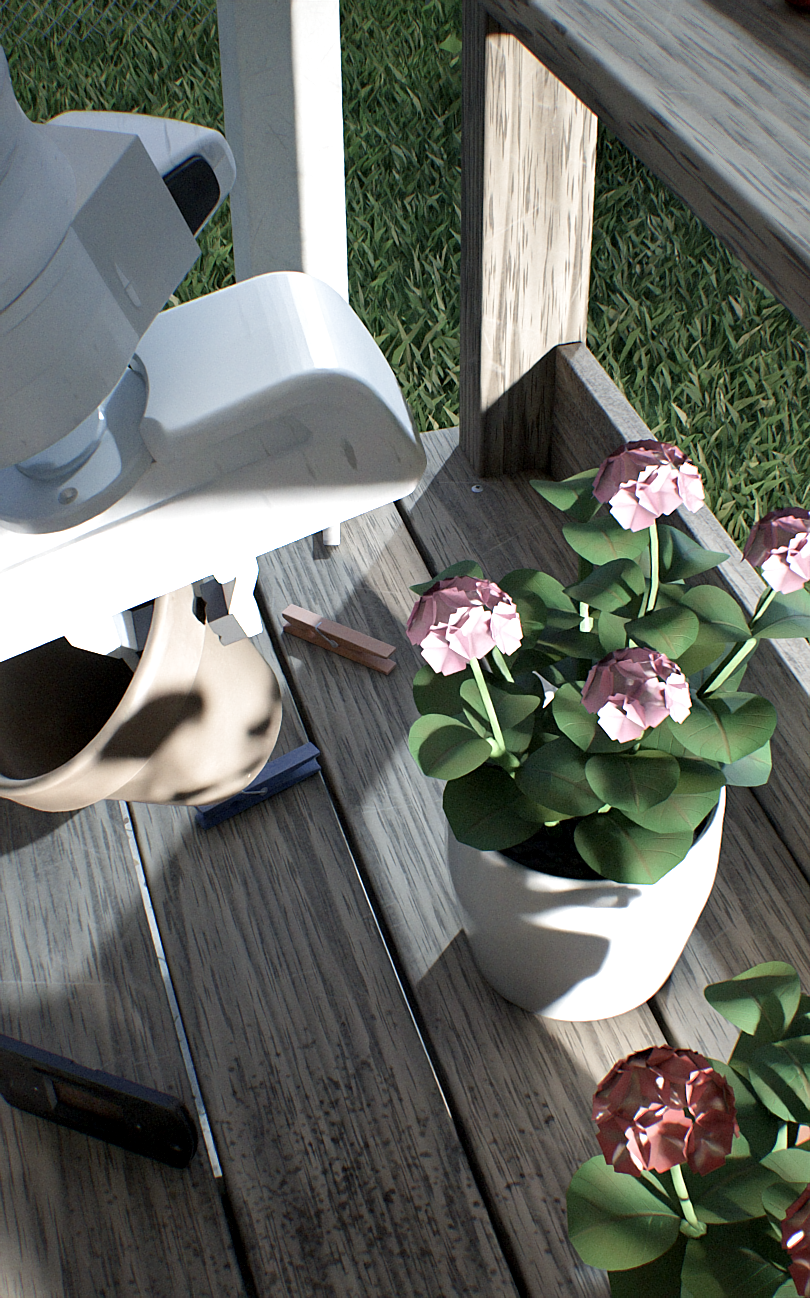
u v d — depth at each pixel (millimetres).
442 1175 703
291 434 512
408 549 1035
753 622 687
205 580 1014
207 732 610
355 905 819
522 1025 763
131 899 822
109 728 566
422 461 531
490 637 585
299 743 906
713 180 449
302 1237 679
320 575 1016
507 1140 716
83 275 438
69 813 866
